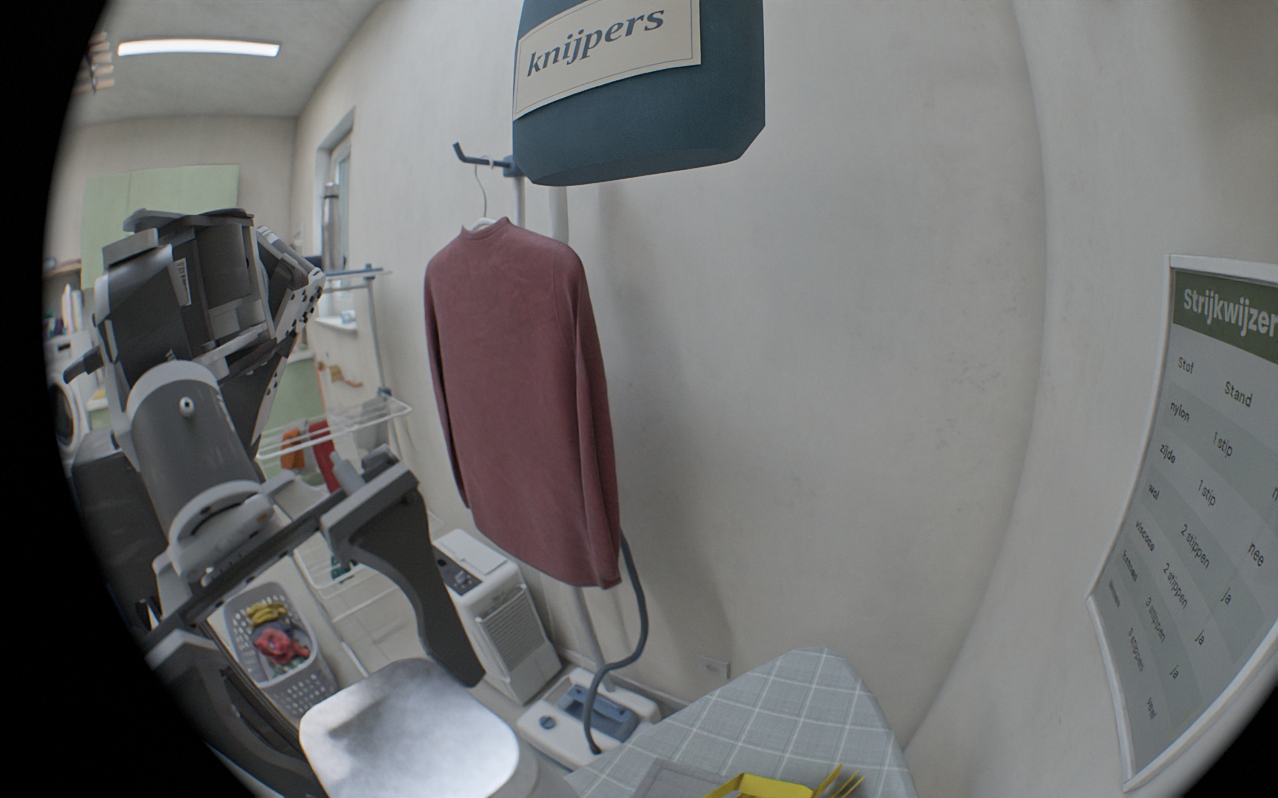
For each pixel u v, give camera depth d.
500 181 0.875
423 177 1.024
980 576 0.548
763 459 0.690
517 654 0.860
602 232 0.768
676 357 0.734
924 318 0.566
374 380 1.350
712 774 0.211
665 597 0.828
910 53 0.523
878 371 0.600
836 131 0.585
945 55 0.503
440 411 0.725
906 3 0.511
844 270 0.605
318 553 1.192
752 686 0.325
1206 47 0.096
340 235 0.884
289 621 0.675
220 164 1.344
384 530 0.102
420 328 1.101
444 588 0.105
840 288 0.611
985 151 0.502
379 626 0.943
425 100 1.006
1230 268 0.105
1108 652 0.133
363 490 0.100
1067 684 0.177
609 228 0.761
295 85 1.518
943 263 0.547
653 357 0.753
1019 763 0.159
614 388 0.798
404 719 0.057
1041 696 0.208
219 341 0.133
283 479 0.084
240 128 1.452
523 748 0.062
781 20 0.592
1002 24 0.456
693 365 0.722
